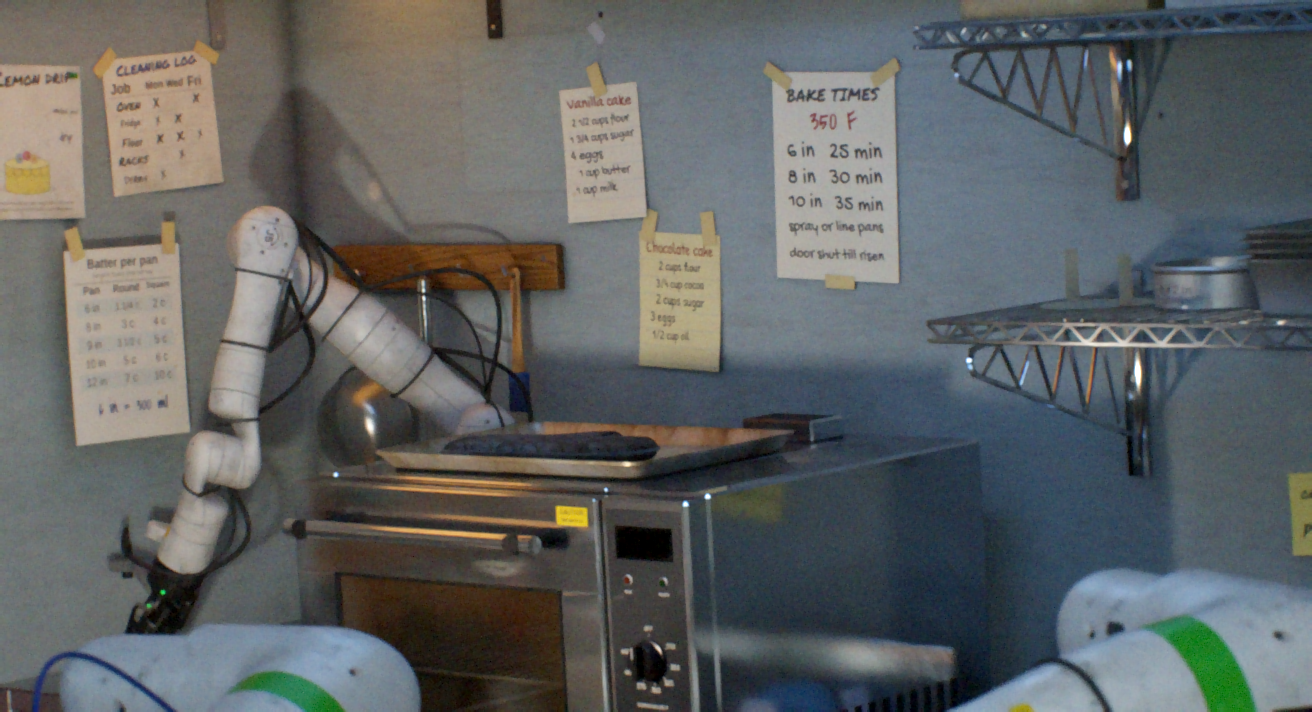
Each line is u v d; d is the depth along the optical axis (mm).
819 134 4827
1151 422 4520
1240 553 4451
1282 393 4387
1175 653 2275
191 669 2734
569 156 5138
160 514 5326
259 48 5458
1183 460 4493
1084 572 4612
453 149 5296
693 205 4993
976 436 4706
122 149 5258
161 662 2763
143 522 5301
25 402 5134
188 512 4986
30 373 5140
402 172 5372
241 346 4984
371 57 5392
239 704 2615
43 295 5155
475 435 4688
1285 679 2284
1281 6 3914
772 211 4899
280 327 5004
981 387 4692
